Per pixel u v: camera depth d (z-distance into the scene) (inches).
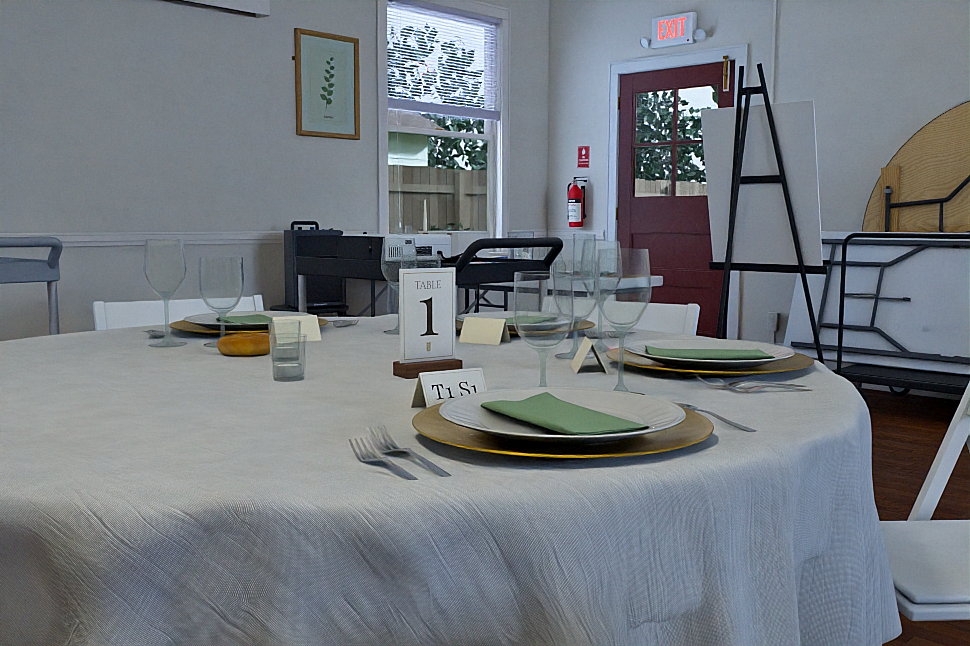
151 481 33.27
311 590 31.21
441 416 43.04
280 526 30.86
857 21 220.35
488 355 66.31
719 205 160.61
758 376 57.69
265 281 220.21
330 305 212.08
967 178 200.73
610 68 268.95
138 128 195.49
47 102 182.16
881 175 214.42
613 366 61.51
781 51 233.79
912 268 203.49
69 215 186.85
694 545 35.87
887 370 199.55
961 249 197.72
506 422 41.82
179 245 204.08
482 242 103.96
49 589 31.84
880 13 216.61
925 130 209.68
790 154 149.35
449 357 58.63
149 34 195.58
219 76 207.67
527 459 37.44
